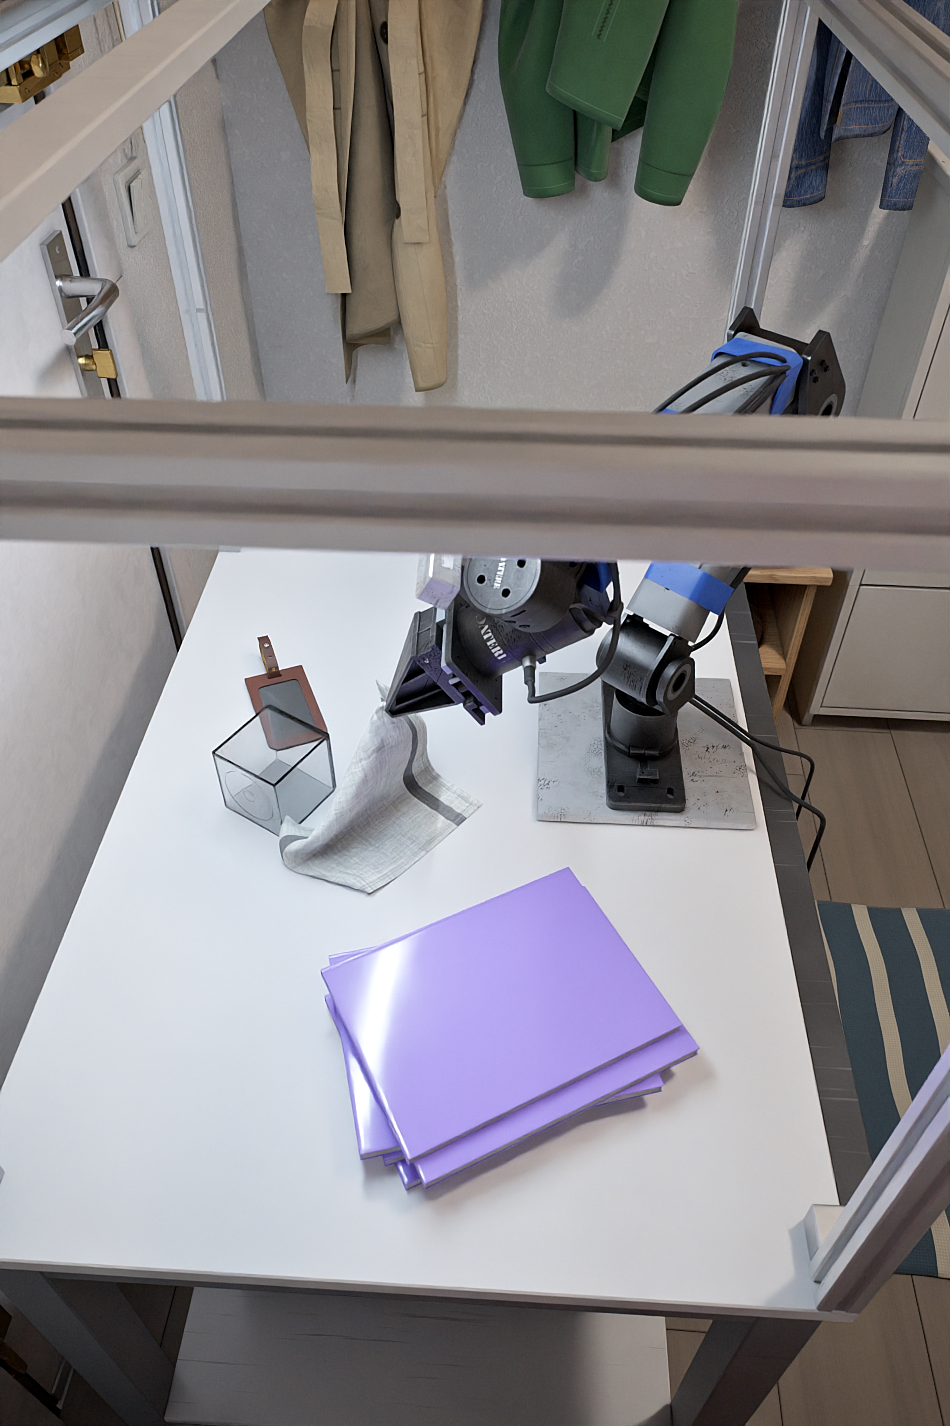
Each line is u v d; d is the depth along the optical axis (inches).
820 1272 26.94
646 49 54.12
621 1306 27.50
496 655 31.14
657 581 36.79
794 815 39.32
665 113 56.54
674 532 10.73
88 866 49.51
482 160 64.02
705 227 65.73
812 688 80.55
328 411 11.03
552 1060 30.04
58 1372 49.14
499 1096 29.25
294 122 63.34
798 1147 30.01
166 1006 33.35
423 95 56.52
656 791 38.94
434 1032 30.69
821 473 10.17
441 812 39.23
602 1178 29.38
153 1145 30.08
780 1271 27.61
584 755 40.86
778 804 39.72
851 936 68.44
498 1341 43.22
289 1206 28.84
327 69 56.67
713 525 10.76
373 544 11.03
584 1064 29.94
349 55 55.29
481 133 62.98
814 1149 29.97
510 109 58.99
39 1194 29.08
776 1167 29.60
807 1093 31.20
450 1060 30.04
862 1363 50.74
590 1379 42.22
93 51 45.32
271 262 69.34
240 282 68.54
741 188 63.99
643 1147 30.02
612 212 65.53
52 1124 30.54
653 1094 31.18
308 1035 32.60
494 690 32.15
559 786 39.66
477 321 71.05
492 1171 29.53
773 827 38.89
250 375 71.99
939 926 68.96
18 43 27.61
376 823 38.80
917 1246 54.45
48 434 10.68
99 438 10.61
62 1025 32.87
